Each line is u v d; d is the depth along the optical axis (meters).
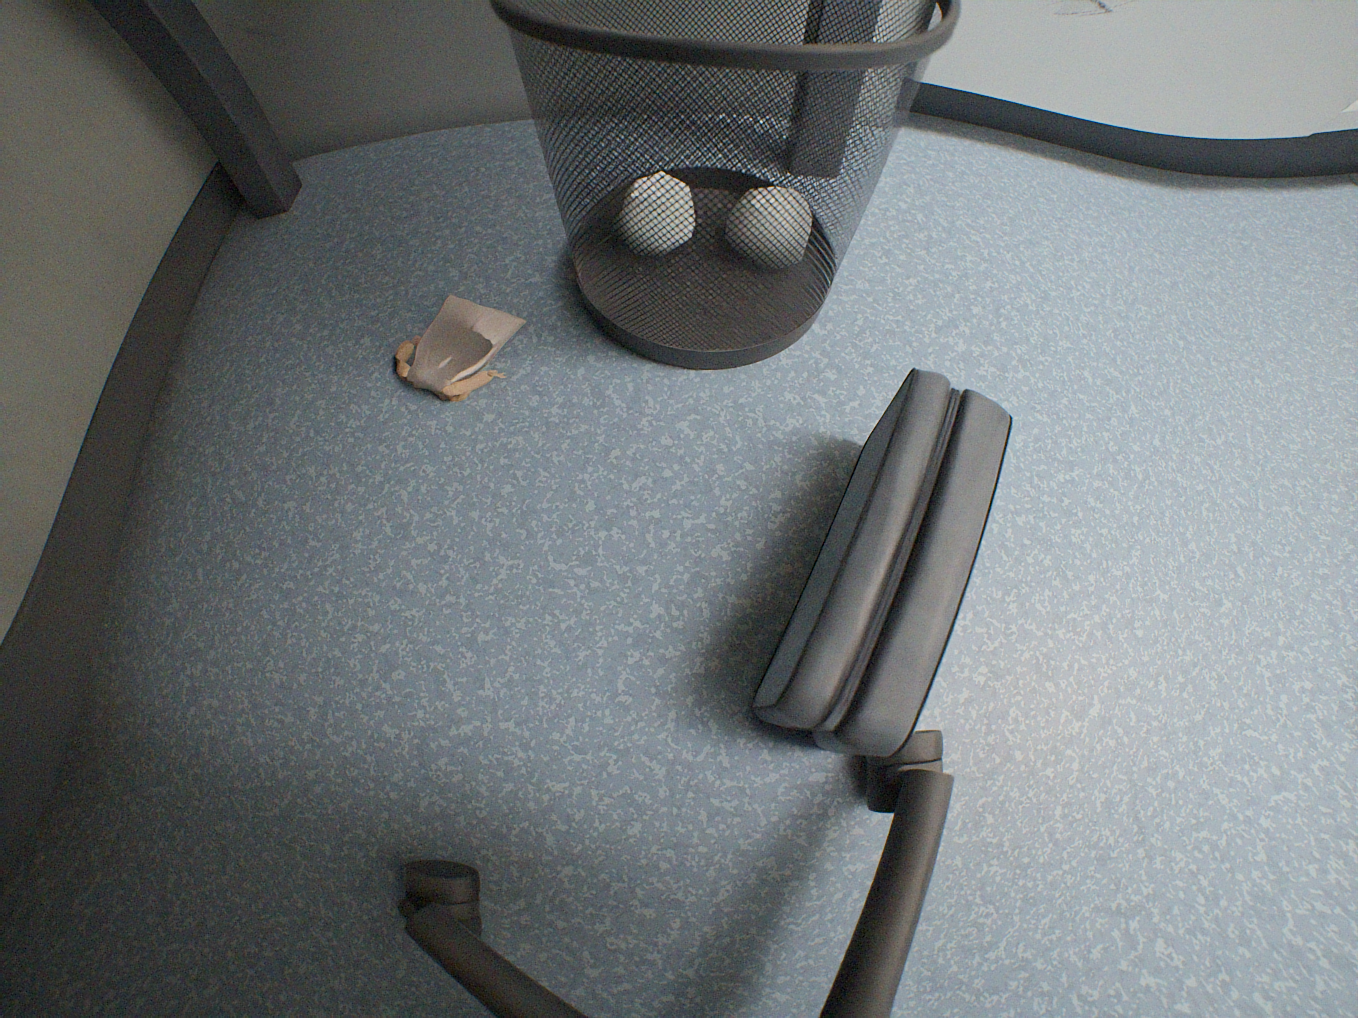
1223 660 0.385
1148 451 0.456
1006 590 0.416
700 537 0.433
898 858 0.279
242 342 0.504
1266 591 0.405
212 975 0.311
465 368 0.466
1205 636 0.394
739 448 0.456
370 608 0.415
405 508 0.442
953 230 0.541
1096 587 0.414
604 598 0.418
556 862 0.355
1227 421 0.469
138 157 0.419
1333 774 0.351
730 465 0.452
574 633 0.410
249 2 0.417
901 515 0.304
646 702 0.394
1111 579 0.416
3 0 0.343
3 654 0.327
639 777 0.376
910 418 0.326
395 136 0.603
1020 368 0.483
